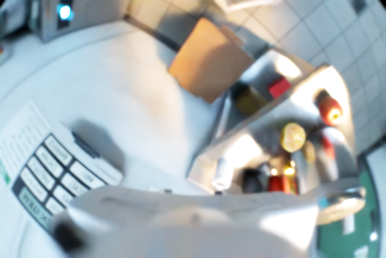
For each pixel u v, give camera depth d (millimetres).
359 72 462
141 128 512
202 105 809
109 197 87
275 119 312
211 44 484
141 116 538
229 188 577
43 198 148
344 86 648
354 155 244
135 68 651
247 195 116
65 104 359
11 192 85
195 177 511
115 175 287
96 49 554
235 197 112
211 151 494
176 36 986
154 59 784
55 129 234
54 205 160
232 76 556
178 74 637
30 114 245
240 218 71
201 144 649
